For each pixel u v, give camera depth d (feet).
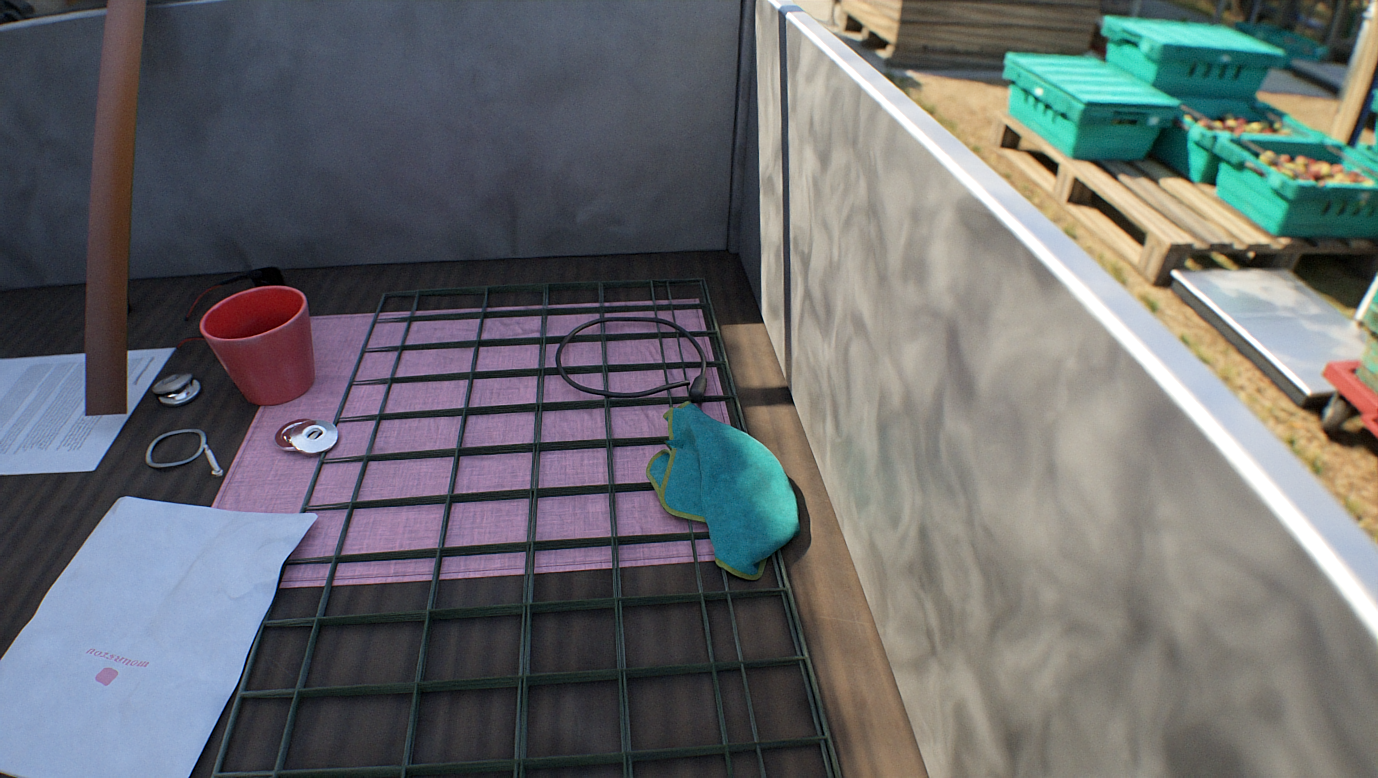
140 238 3.204
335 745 1.642
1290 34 16.109
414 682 1.732
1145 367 0.882
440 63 2.919
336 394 2.655
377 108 2.997
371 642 1.862
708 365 2.798
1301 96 13.711
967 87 12.767
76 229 3.139
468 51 2.903
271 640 1.855
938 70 13.537
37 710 1.637
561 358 2.838
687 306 3.115
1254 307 6.575
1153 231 7.224
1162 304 7.059
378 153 3.108
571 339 2.914
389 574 2.030
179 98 2.872
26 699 1.653
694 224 3.445
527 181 3.247
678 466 2.269
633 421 2.548
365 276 3.335
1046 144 9.084
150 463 2.354
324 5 2.739
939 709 1.517
